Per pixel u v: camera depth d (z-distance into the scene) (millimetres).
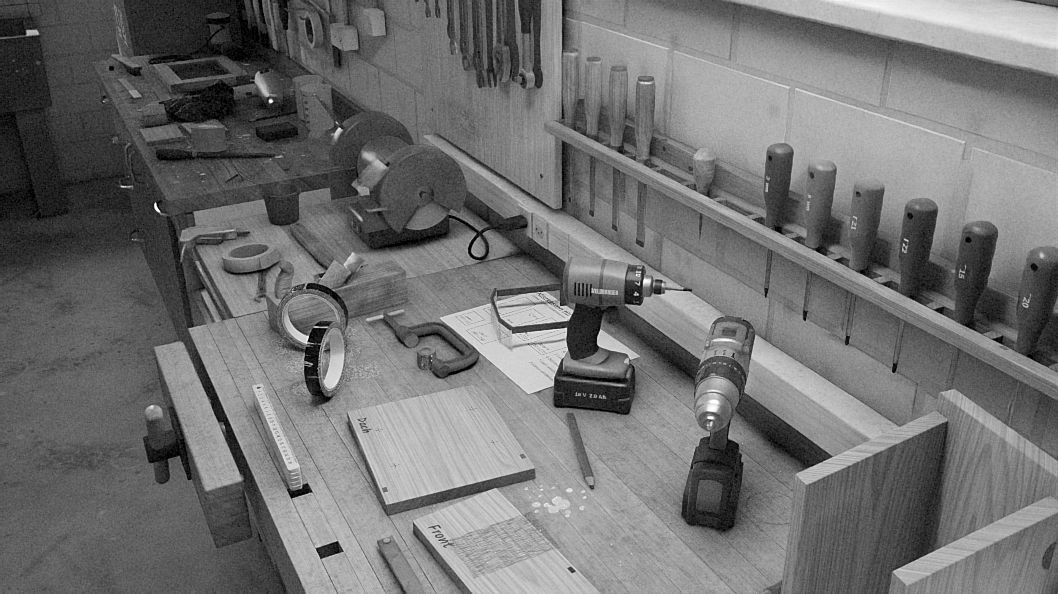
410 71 2390
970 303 972
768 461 1319
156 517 2621
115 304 3782
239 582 2392
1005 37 891
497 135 1935
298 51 3302
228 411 1456
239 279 1873
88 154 5046
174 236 2829
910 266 1023
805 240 1166
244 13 3722
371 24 2456
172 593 2362
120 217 4612
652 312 1524
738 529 1196
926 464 936
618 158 1472
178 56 3713
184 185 2420
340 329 1498
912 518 962
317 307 1673
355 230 2058
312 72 3201
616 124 1486
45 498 2704
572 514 1227
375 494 1272
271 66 3562
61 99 4889
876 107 1098
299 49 3285
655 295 1505
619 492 1265
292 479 1273
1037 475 827
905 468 928
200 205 2370
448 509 1213
